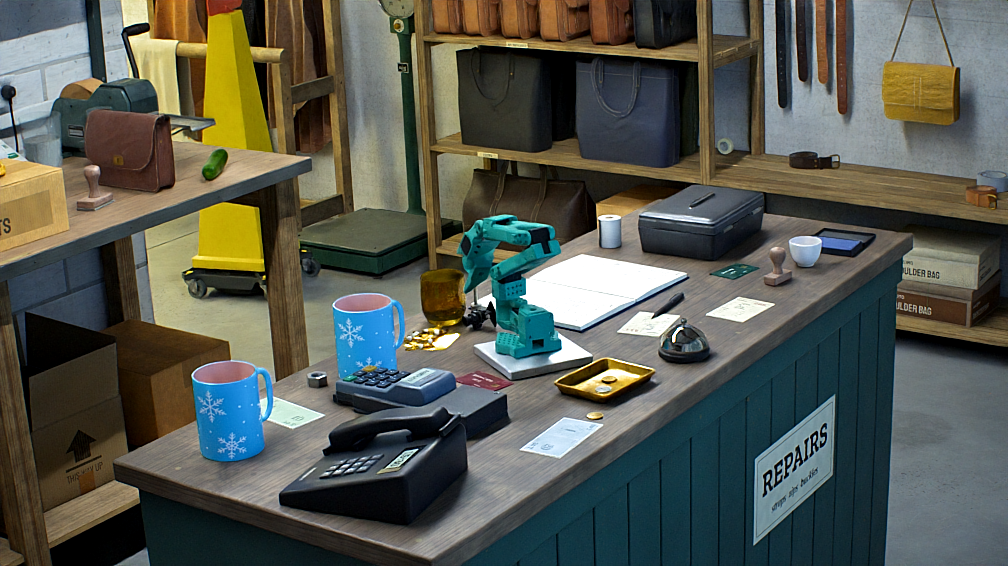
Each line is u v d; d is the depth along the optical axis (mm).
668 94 5509
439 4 5906
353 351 2631
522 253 2640
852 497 3280
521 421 2468
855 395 3207
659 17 5429
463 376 2651
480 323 2862
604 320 2872
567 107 6031
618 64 5693
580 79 5699
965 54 5204
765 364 2813
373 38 6635
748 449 2829
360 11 6635
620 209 5729
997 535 3958
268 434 2464
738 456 2800
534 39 5758
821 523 3162
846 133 5542
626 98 5598
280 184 4297
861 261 3123
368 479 2154
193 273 6051
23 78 4482
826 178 5378
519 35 5740
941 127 5328
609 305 2909
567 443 2377
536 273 3150
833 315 3031
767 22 5597
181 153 4457
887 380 3344
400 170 6748
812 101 5583
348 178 6717
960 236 5220
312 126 6812
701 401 2633
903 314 5224
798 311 2871
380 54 6637
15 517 3726
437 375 2505
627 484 2496
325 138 6801
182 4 6936
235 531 2299
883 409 3350
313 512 2202
